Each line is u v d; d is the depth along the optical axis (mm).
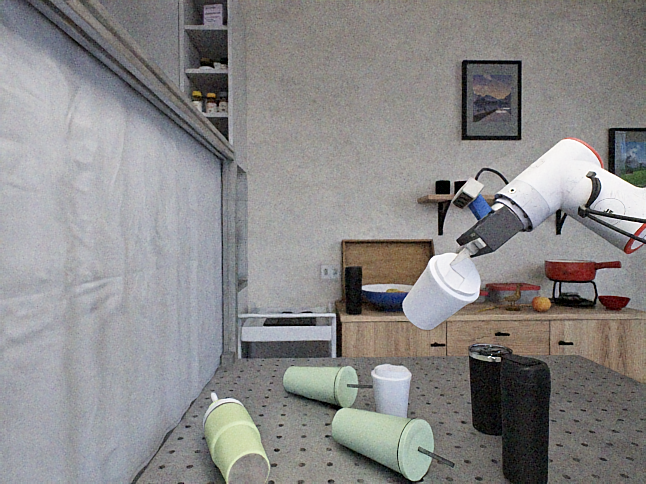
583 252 2102
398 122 2066
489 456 748
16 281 416
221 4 1793
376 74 2060
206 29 1692
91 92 552
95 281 559
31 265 435
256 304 2059
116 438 616
